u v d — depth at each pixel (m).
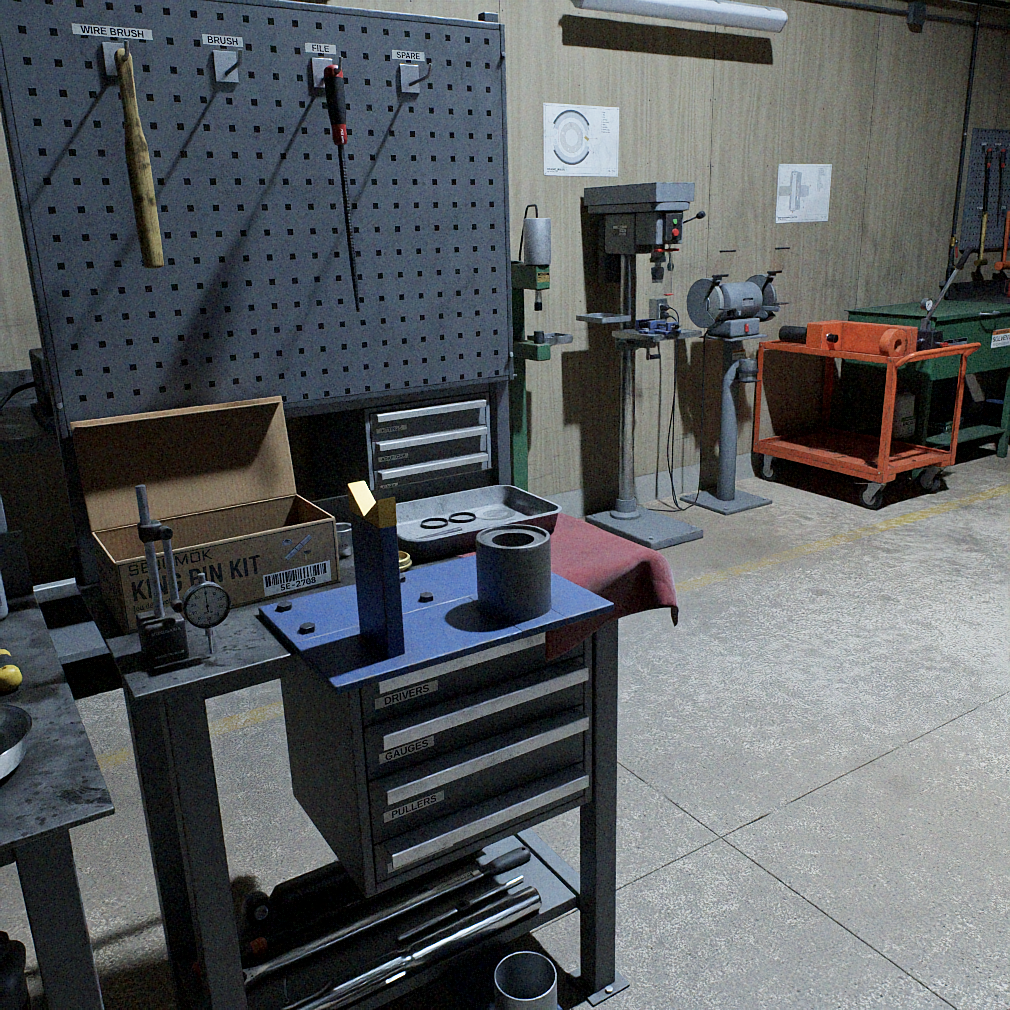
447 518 1.708
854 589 3.637
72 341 1.327
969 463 5.418
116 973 1.842
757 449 5.124
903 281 5.574
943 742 2.569
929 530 4.291
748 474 5.224
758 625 3.338
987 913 1.938
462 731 1.433
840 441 5.185
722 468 4.719
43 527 3.267
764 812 2.287
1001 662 3.016
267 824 2.293
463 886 1.771
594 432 4.537
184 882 1.599
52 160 1.261
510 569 1.214
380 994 1.542
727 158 4.589
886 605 3.480
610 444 4.612
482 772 1.476
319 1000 1.487
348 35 1.438
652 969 1.817
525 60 3.862
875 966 1.809
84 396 1.353
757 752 2.545
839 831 2.209
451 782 1.446
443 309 1.640
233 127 1.378
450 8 3.632
